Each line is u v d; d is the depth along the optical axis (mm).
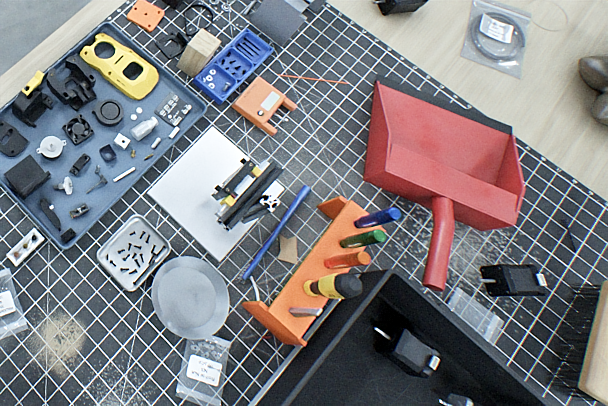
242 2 958
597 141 843
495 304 743
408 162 769
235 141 848
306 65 903
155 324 738
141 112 868
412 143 840
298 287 685
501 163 824
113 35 928
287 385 649
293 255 771
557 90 881
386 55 909
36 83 813
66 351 725
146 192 816
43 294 756
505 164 814
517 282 715
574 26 932
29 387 708
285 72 898
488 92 881
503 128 849
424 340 720
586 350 675
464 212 761
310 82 890
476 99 876
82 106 869
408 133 847
